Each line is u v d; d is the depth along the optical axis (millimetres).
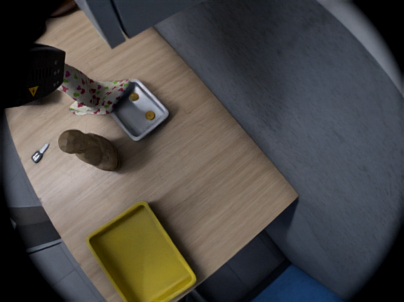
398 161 172
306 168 345
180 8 161
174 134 449
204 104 470
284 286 1031
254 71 291
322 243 507
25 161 406
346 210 313
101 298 1118
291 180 430
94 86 449
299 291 916
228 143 454
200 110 466
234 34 270
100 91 452
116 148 427
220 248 404
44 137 422
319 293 809
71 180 408
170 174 429
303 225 550
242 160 448
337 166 267
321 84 204
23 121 426
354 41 142
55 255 1148
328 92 203
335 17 142
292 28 187
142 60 483
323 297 769
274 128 350
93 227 392
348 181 265
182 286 358
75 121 437
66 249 1167
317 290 836
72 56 473
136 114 448
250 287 1212
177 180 427
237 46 283
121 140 436
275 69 251
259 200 431
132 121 443
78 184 408
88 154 321
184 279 377
